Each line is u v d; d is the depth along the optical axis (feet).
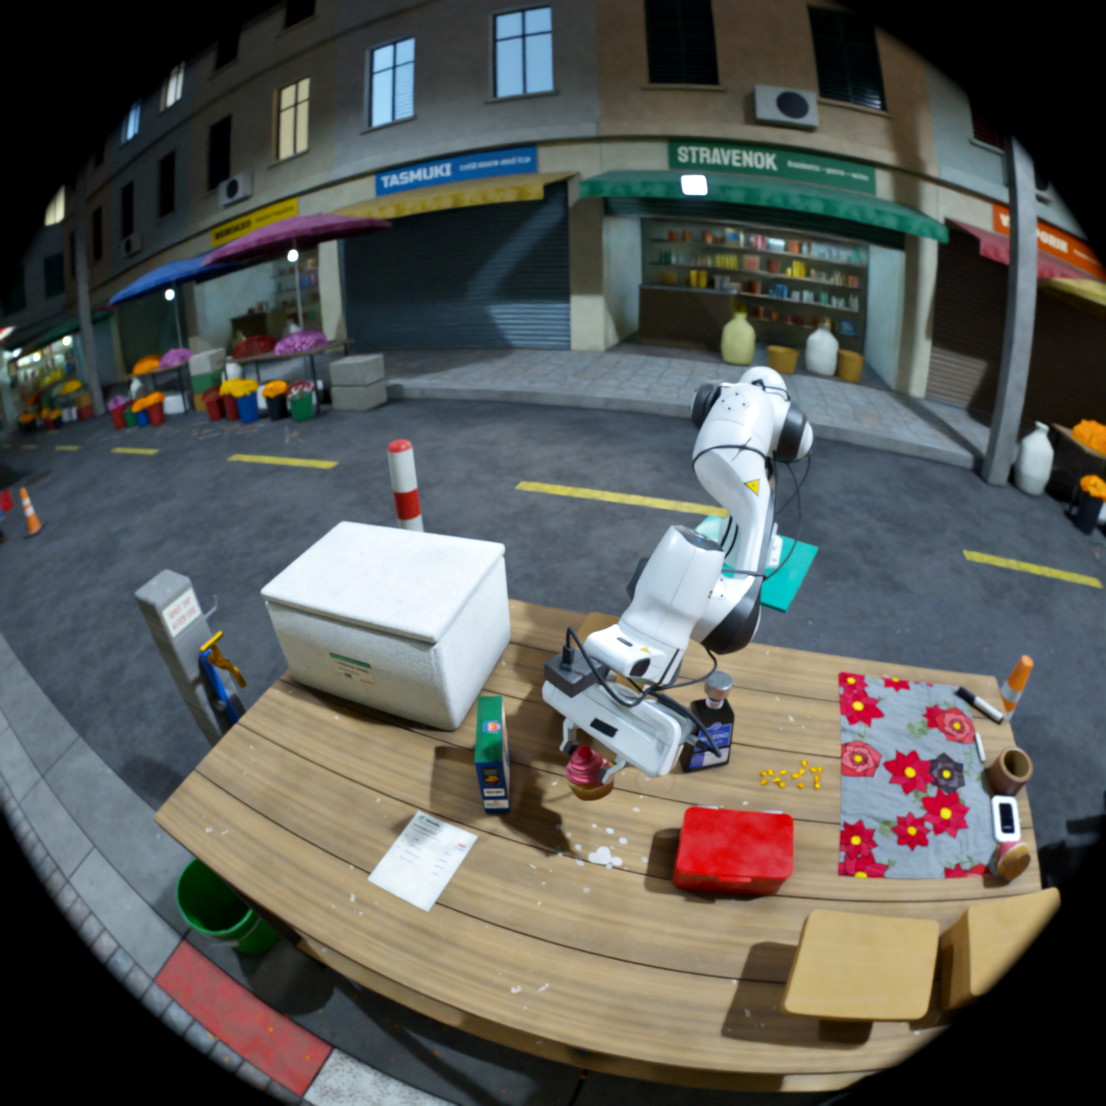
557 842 2.416
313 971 3.498
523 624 3.899
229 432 17.526
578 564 9.379
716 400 2.980
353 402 17.978
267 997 3.128
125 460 16.346
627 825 2.488
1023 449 11.765
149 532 10.945
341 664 3.050
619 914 2.058
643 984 1.738
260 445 15.781
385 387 19.070
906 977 1.295
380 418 17.134
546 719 3.131
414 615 2.800
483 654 3.299
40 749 4.981
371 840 2.382
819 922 1.641
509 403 17.822
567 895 2.157
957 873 1.872
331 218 16.208
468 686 3.133
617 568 9.247
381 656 2.884
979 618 7.495
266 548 10.088
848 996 1.308
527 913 2.075
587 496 11.614
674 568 2.060
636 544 9.901
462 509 11.240
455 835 2.439
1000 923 1.325
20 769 4.523
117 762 5.211
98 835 4.149
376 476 12.930
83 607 8.198
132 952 3.016
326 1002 3.235
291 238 20.079
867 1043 1.243
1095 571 8.375
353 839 2.375
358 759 2.837
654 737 2.049
